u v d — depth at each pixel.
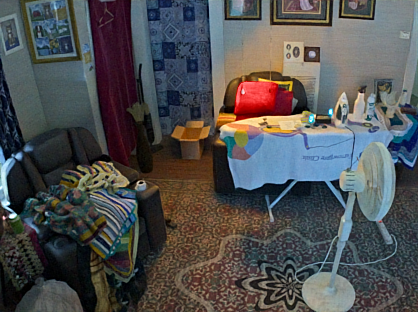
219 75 4.005
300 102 3.578
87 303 2.305
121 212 2.454
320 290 2.434
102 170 2.695
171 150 4.477
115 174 2.701
